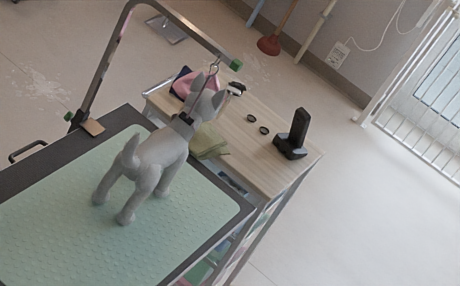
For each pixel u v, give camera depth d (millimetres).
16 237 1883
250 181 2314
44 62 3679
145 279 1940
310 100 4296
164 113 2390
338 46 4352
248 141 2441
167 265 1998
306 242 3499
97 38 3961
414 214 3935
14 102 3419
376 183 3996
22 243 1878
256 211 2343
